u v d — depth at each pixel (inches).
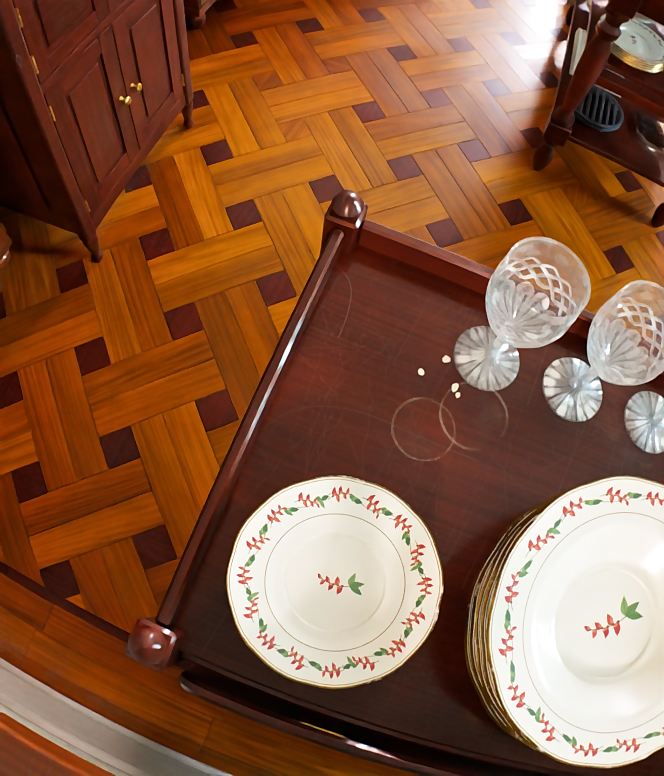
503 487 21.19
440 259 22.87
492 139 66.60
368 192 61.82
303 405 21.59
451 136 66.03
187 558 18.02
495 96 69.57
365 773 42.24
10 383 50.97
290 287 56.98
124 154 51.75
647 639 17.15
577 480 21.53
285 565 17.85
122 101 46.46
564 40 76.55
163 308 55.04
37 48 32.98
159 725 42.12
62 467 48.89
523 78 71.67
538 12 78.65
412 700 18.27
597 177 66.49
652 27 54.85
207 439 51.14
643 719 15.16
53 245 56.41
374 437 21.42
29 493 47.71
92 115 43.72
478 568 20.08
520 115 68.78
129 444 50.27
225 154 62.08
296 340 21.62
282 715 17.93
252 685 18.56
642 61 49.12
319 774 41.92
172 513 48.61
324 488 18.55
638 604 17.57
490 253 60.58
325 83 67.37
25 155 41.59
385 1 75.13
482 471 21.34
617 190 66.15
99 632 44.34
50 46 34.32
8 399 50.42
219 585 19.11
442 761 18.48
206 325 54.83
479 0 77.85
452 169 64.15
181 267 56.72
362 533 18.42
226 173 61.15
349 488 18.62
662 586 17.56
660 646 16.87
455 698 18.38
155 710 42.55
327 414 21.56
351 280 23.55
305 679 16.36
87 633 44.17
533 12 78.45
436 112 67.26
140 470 49.59
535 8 79.00
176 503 48.95
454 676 18.67
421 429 21.69
